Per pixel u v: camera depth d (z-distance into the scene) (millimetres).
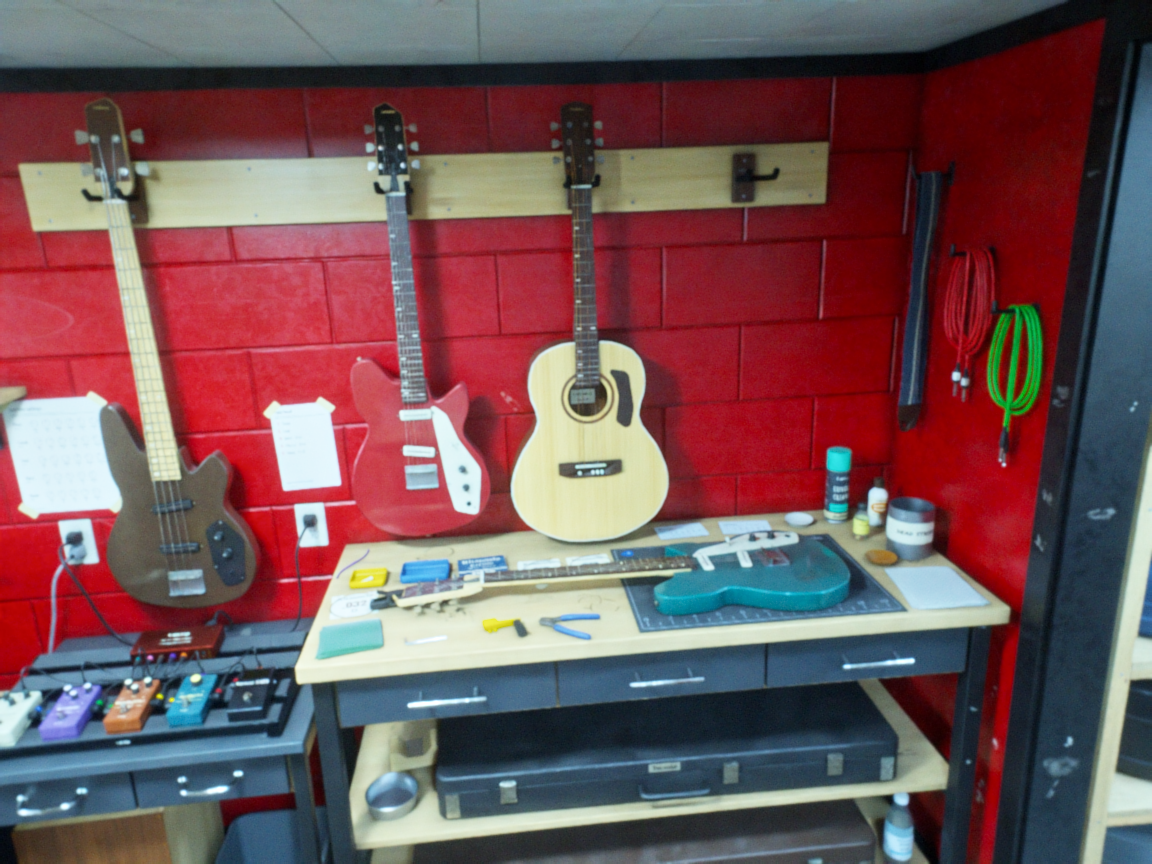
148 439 1837
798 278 2019
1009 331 1656
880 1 1366
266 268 1884
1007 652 1733
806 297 2035
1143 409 1474
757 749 1817
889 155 1960
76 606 2061
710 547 1868
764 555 1804
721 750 1817
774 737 1855
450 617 1696
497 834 1959
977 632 1704
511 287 1953
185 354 1918
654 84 1861
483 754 1832
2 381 1894
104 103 1678
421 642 1602
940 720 2021
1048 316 1541
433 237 1902
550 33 1507
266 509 2042
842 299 2046
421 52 1650
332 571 2106
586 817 1787
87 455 1959
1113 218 1373
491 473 2077
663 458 2114
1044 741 1657
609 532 1990
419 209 1863
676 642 1604
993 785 1819
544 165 1865
